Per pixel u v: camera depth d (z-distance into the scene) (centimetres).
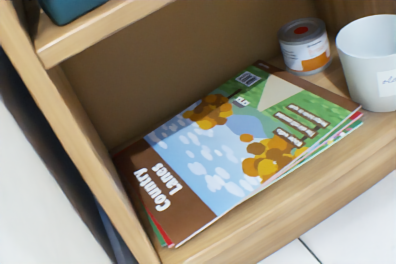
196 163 52.9
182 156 55.2
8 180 22.8
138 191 53.8
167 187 51.8
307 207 46.1
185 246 44.2
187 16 60.8
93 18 30.5
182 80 64.7
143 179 55.2
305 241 47.1
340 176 43.5
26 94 45.1
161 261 44.1
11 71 43.2
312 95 52.3
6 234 18.3
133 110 64.8
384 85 42.9
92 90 62.0
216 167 50.5
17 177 24.9
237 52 65.1
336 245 44.4
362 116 46.9
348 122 46.1
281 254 47.3
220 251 43.2
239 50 65.0
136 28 59.8
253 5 62.5
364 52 50.4
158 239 46.4
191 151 55.2
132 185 55.3
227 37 63.6
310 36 56.1
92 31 30.7
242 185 46.1
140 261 40.6
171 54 62.6
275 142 48.9
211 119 58.6
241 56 65.5
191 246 43.9
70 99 42.9
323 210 47.1
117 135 65.9
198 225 44.5
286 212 43.4
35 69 30.6
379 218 44.1
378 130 43.8
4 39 29.2
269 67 61.9
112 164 57.6
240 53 65.2
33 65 30.5
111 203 36.9
